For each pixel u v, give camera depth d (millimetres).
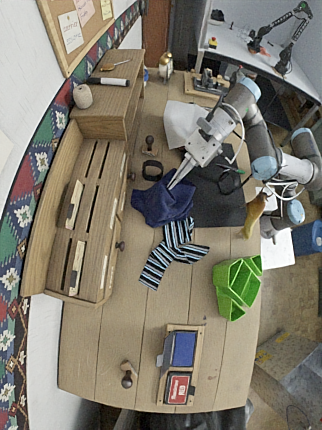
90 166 397
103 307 416
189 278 442
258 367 757
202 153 359
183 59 1983
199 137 355
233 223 486
